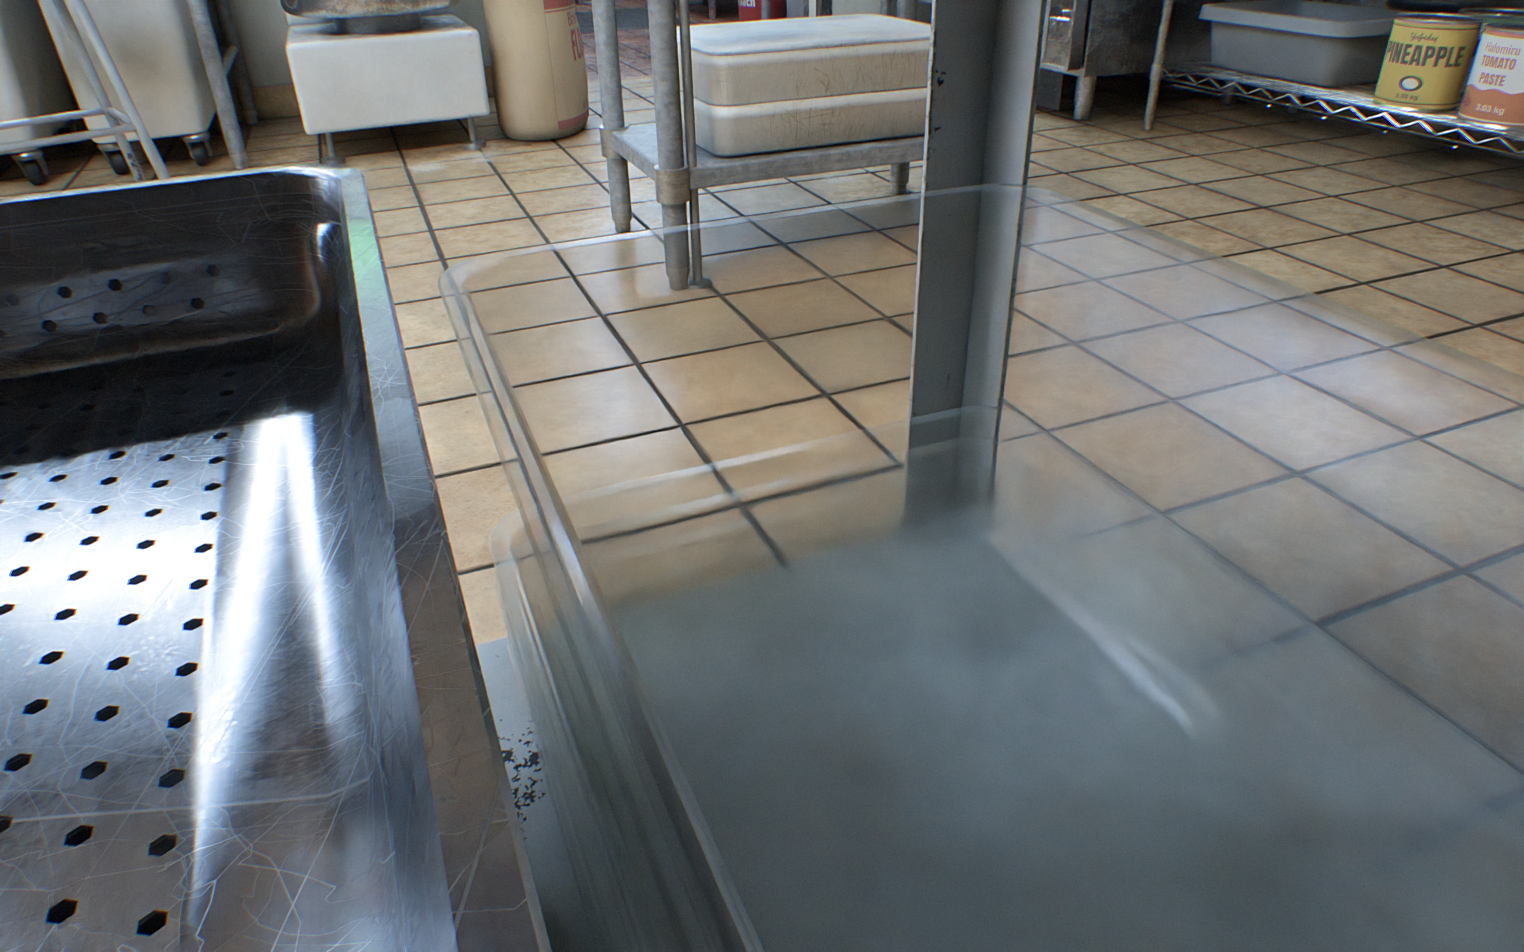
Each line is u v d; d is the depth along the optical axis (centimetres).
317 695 22.1
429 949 12.2
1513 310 150.1
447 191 222.5
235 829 18.9
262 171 39.3
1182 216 195.6
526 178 230.8
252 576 26.1
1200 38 271.5
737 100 154.6
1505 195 205.6
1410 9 246.8
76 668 23.0
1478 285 159.6
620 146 176.6
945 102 57.2
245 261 39.6
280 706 21.9
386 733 15.8
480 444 119.3
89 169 252.4
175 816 19.2
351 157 255.1
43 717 21.6
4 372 37.3
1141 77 337.0
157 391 36.2
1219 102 297.3
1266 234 184.4
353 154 258.1
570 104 264.1
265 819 19.1
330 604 24.8
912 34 161.8
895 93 164.4
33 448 32.6
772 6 471.5
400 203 214.7
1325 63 220.8
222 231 39.3
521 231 194.4
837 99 160.9
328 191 38.8
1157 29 264.6
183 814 19.3
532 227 196.5
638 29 481.9
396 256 182.7
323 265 39.5
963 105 57.7
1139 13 260.1
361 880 17.6
